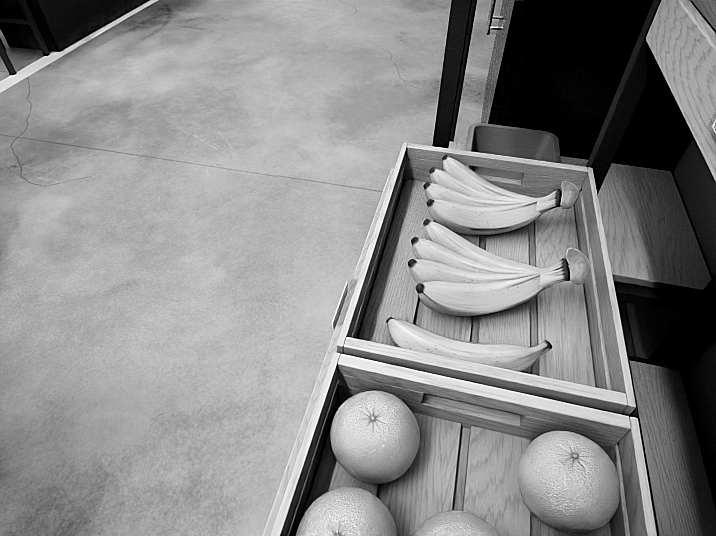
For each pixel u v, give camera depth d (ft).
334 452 1.280
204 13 9.257
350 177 5.356
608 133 2.038
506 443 1.427
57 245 4.561
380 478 1.238
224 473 3.049
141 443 3.186
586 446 1.191
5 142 5.892
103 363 3.628
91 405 3.380
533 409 1.319
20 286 4.185
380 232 1.854
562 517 1.137
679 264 2.875
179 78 7.176
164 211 4.927
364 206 4.988
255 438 3.215
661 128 3.619
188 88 6.936
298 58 7.701
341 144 5.848
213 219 4.836
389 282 1.890
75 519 2.848
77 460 3.101
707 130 1.185
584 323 1.747
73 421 3.293
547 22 3.311
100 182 5.288
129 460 3.104
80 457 3.115
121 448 3.161
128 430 3.250
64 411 3.346
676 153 3.480
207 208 4.962
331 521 1.066
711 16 1.434
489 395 1.338
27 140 5.924
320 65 7.507
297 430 3.256
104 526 2.822
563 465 1.155
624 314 3.974
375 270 1.909
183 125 6.176
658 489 2.446
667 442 2.624
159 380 3.526
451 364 1.410
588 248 1.932
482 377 1.392
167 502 2.922
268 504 2.917
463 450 1.439
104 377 3.542
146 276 4.274
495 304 1.695
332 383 1.395
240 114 6.382
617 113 1.970
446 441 1.432
